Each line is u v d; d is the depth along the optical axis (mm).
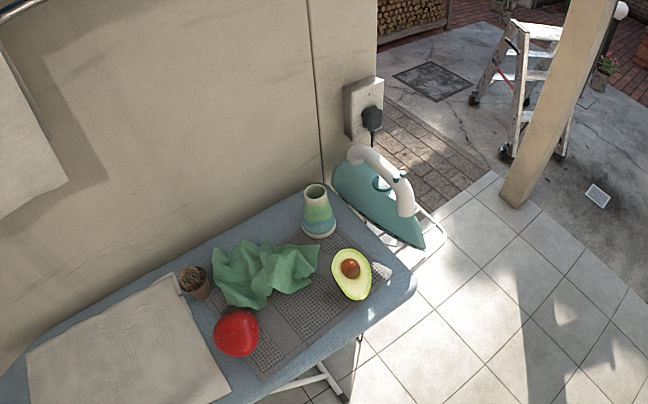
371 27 582
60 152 406
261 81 535
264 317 561
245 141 596
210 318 567
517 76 1696
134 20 363
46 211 441
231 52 472
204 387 477
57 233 475
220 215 676
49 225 457
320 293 583
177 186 570
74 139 409
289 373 499
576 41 1007
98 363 509
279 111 596
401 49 3009
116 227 543
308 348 523
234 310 572
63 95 364
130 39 375
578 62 1043
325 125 684
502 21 3373
